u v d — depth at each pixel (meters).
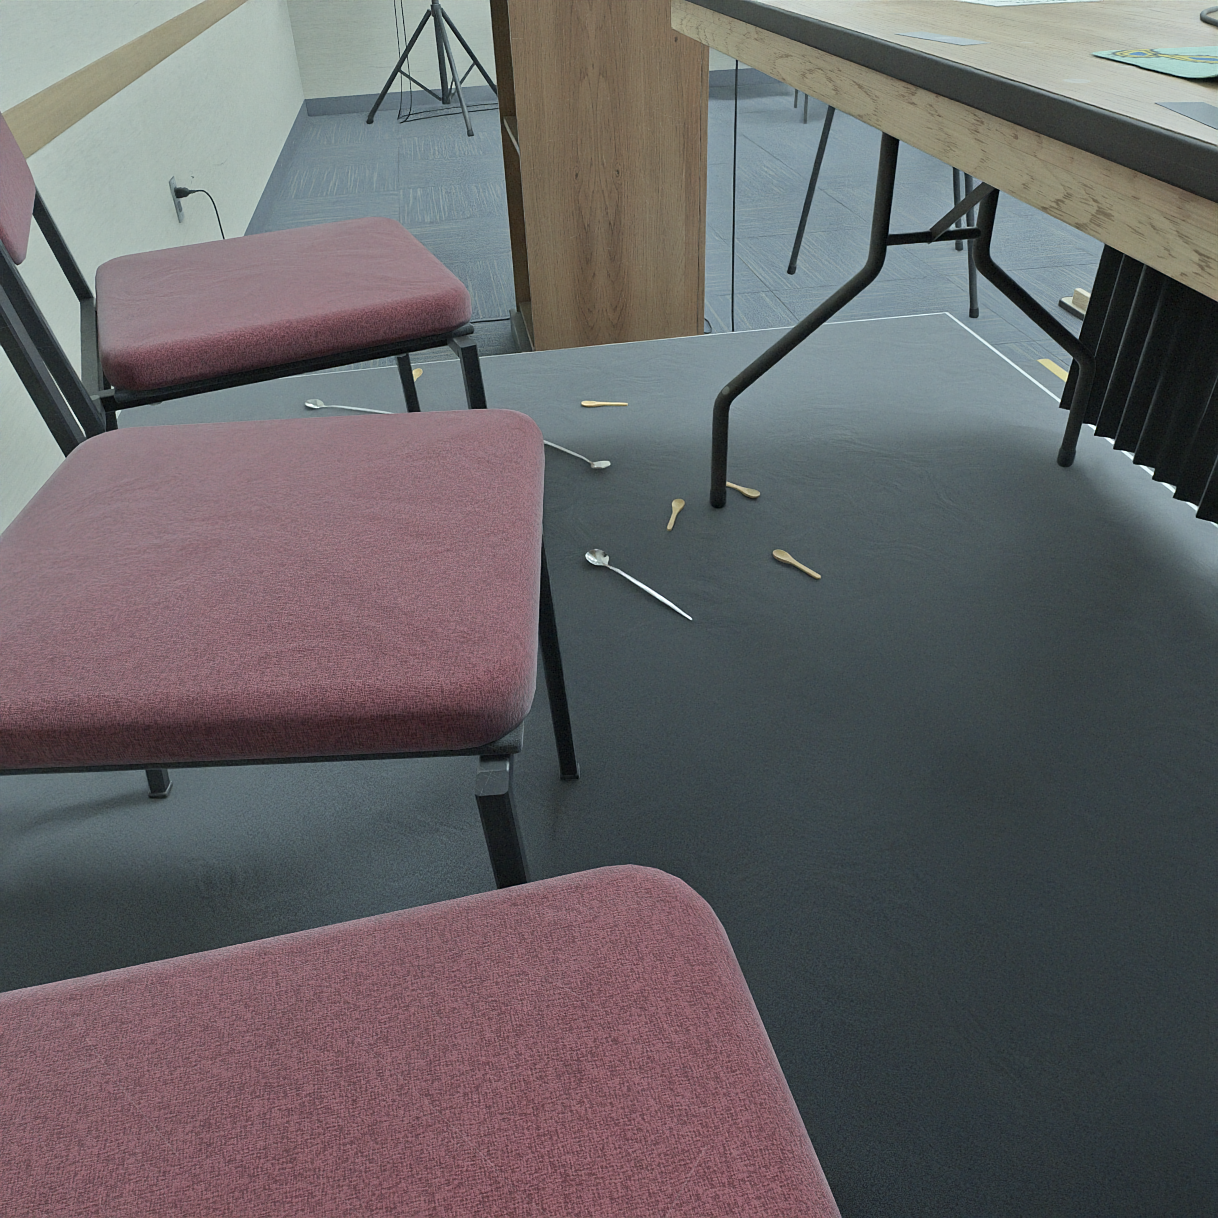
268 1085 0.374
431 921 0.438
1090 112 0.479
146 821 1.125
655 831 1.089
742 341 2.204
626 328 2.569
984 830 1.072
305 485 0.746
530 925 0.433
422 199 4.499
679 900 0.443
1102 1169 0.786
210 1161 0.350
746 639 1.353
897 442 1.796
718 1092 0.370
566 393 2.014
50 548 0.695
